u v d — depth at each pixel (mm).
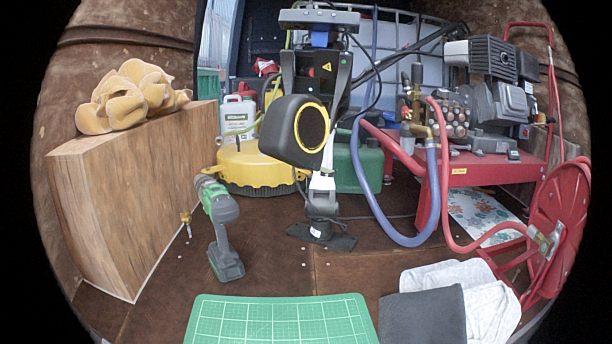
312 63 426
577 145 527
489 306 340
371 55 1684
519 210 824
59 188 332
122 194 457
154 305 435
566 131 662
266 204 949
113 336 287
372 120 1400
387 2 2259
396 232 769
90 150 343
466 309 360
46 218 290
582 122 486
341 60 381
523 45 893
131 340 308
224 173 978
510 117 695
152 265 552
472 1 1248
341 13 361
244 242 717
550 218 359
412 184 1132
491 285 384
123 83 497
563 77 592
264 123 347
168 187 694
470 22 1380
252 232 769
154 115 657
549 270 312
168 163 697
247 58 2402
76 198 339
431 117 696
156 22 832
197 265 599
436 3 1742
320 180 688
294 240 737
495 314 320
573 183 278
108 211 397
